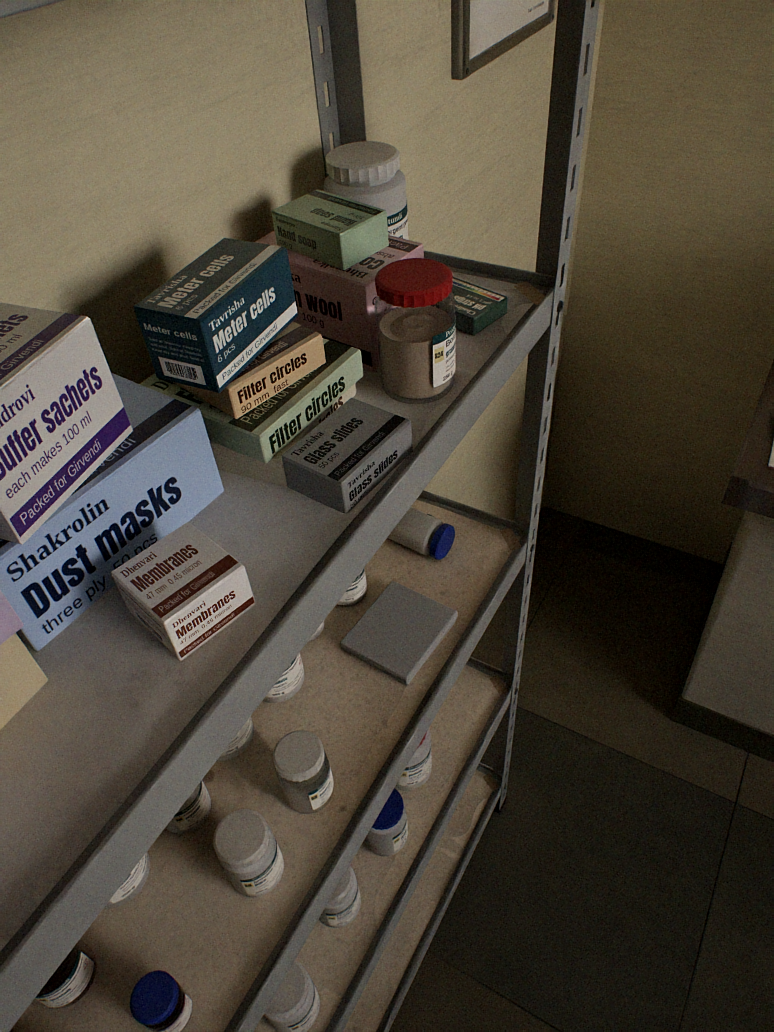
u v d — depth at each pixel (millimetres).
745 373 1761
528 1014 1410
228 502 593
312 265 680
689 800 1681
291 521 573
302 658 950
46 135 530
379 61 851
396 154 740
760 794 1681
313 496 586
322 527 565
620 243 1712
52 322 462
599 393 2003
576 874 1583
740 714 1689
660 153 1548
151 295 543
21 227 535
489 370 684
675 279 1701
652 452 2039
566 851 1618
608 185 1642
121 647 497
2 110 497
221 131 674
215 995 688
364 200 737
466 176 1142
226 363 553
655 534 2223
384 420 603
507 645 1303
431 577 1034
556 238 776
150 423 535
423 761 1167
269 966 703
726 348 1745
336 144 826
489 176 1216
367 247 678
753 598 1451
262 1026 999
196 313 520
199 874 767
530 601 2112
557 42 659
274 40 696
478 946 1497
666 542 2221
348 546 537
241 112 688
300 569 535
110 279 618
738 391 1799
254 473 606
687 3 1364
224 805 818
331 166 737
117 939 728
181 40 605
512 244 1405
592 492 2242
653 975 1443
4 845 406
